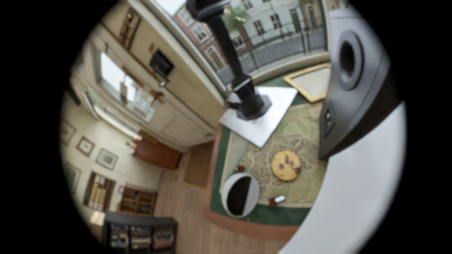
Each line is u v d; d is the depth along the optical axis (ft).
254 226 0.514
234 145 1.180
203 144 4.292
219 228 1.950
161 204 4.081
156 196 4.837
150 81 1.364
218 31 0.443
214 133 3.133
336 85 0.291
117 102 1.822
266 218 0.514
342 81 0.210
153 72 1.205
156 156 4.257
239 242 1.434
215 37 0.485
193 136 3.713
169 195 4.176
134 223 1.147
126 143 4.060
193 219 2.527
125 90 1.475
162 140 4.442
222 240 1.628
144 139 3.822
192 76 1.433
